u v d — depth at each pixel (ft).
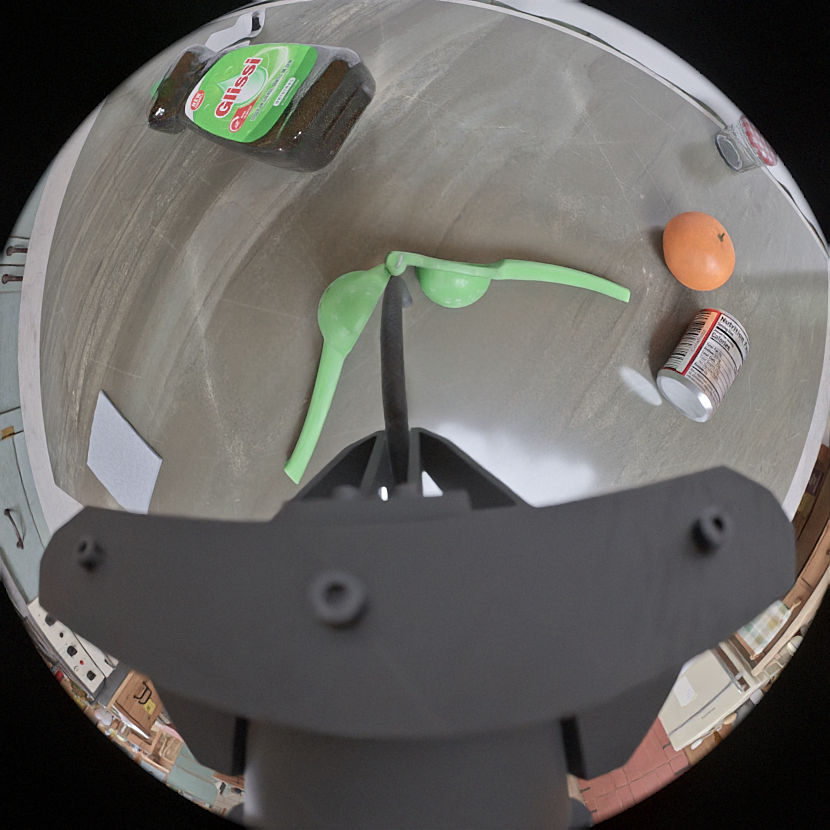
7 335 0.814
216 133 0.482
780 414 0.835
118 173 0.606
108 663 1.702
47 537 1.306
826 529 1.363
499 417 0.849
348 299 0.586
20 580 0.867
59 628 1.199
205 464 0.896
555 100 0.589
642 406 0.837
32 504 1.171
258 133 0.481
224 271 0.745
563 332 0.788
